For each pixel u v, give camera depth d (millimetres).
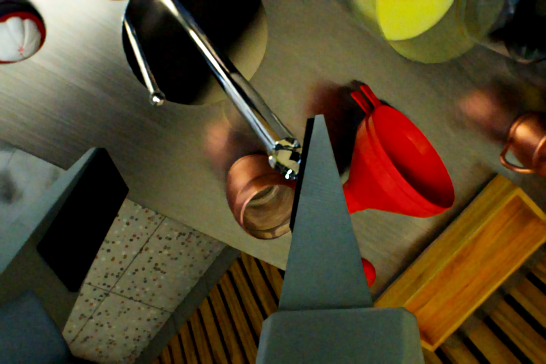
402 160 757
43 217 108
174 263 1875
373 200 680
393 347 60
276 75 663
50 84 582
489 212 843
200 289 1907
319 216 86
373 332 62
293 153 358
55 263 107
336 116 720
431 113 769
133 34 547
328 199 89
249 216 703
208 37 564
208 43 544
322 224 84
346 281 73
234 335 1646
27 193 753
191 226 729
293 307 72
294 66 665
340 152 750
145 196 685
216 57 507
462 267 941
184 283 1932
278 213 703
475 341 1063
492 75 772
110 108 615
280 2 620
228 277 1808
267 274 1656
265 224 693
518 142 796
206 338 1760
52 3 545
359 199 708
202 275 1941
